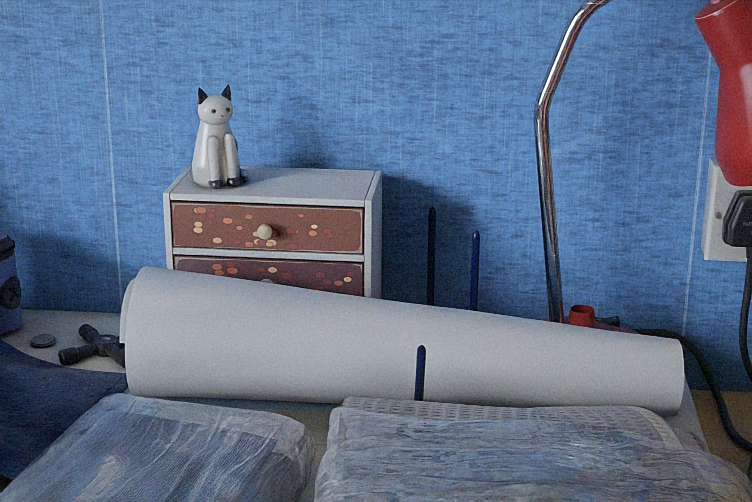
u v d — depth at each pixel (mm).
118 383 1008
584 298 1127
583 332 945
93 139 1124
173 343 919
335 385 928
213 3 1071
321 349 921
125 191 1138
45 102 1117
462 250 1123
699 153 1071
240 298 936
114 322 1142
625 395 928
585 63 1055
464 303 1140
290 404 982
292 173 1076
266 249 1026
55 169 1138
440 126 1087
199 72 1093
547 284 1040
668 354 933
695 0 1028
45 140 1129
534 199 1100
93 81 1106
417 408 835
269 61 1083
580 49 1052
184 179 1056
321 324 926
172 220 1026
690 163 1075
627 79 1056
